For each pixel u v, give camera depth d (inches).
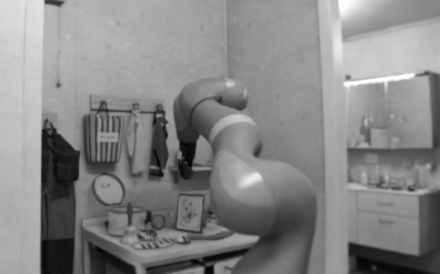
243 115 40.59
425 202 124.81
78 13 74.62
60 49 71.61
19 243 44.05
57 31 72.28
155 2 83.82
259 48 84.19
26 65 45.71
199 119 43.21
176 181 83.45
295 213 31.43
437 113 133.57
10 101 44.54
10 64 44.77
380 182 148.27
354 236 141.25
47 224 67.55
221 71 92.18
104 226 72.42
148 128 81.00
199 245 58.39
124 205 70.59
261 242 34.79
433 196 128.39
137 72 80.47
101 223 73.41
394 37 148.06
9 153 44.14
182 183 84.53
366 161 157.08
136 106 79.13
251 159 34.01
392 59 148.72
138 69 80.63
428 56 136.76
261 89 83.42
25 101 45.41
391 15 135.35
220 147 37.69
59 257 68.56
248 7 87.28
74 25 74.07
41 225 67.11
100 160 71.96
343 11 133.15
